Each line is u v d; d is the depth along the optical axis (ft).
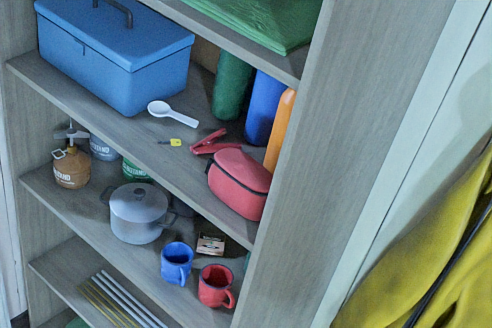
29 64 5.147
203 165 4.417
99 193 5.991
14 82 5.374
